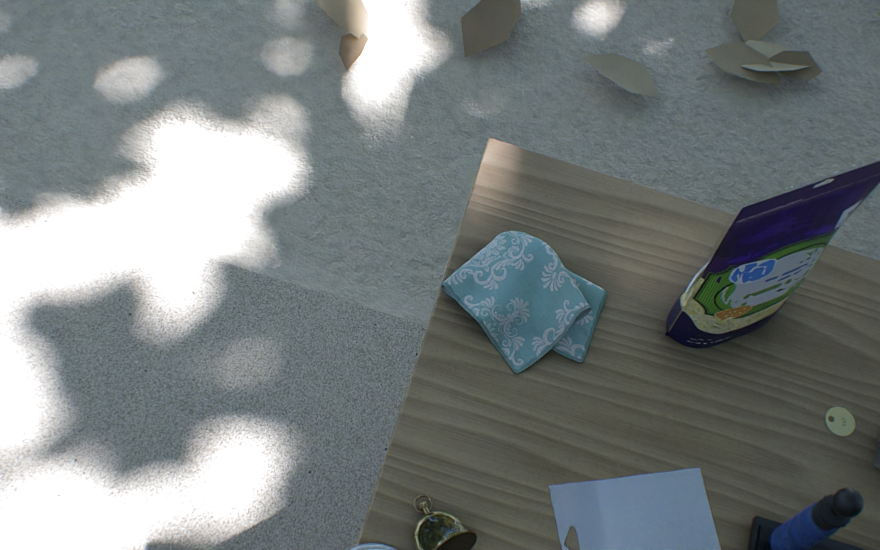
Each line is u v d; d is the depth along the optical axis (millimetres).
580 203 1209
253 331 1967
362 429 1907
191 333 1952
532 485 1054
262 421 1892
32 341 1910
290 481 1850
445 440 1065
